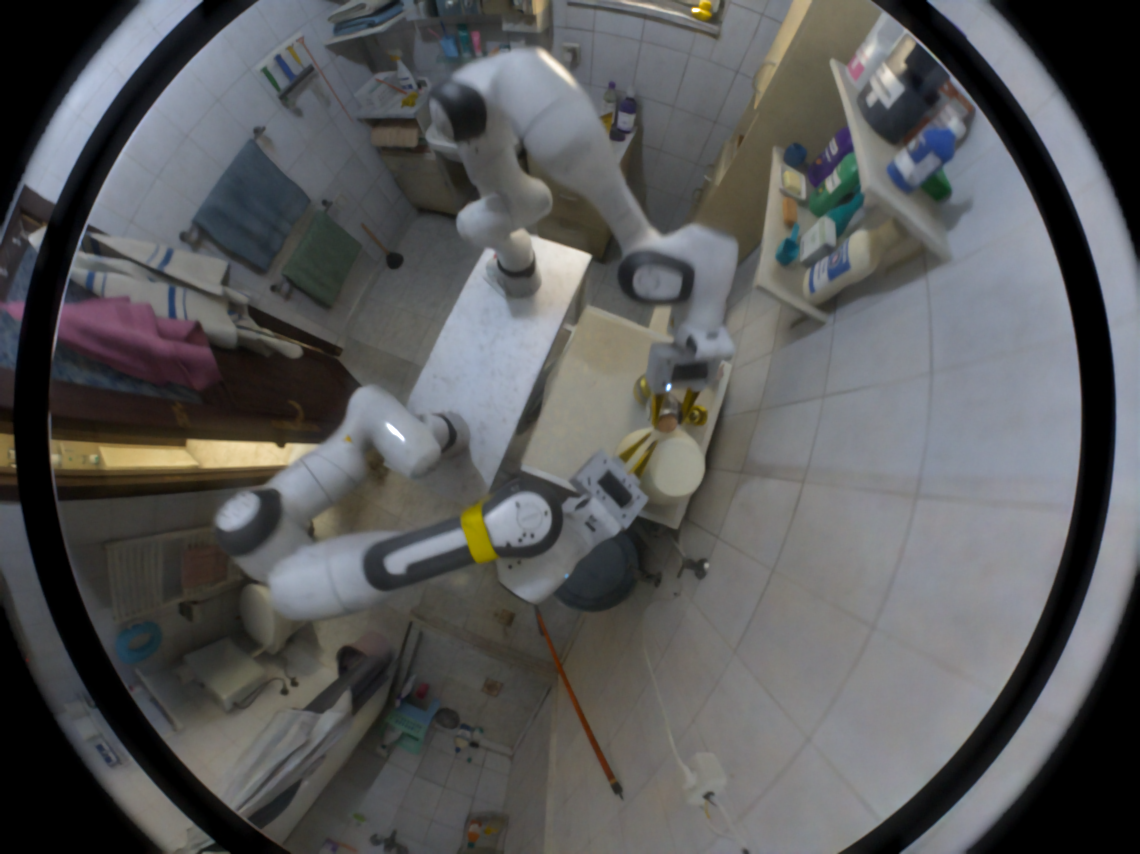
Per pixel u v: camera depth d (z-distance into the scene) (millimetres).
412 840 635
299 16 424
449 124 313
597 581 1129
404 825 716
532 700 1579
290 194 949
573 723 981
